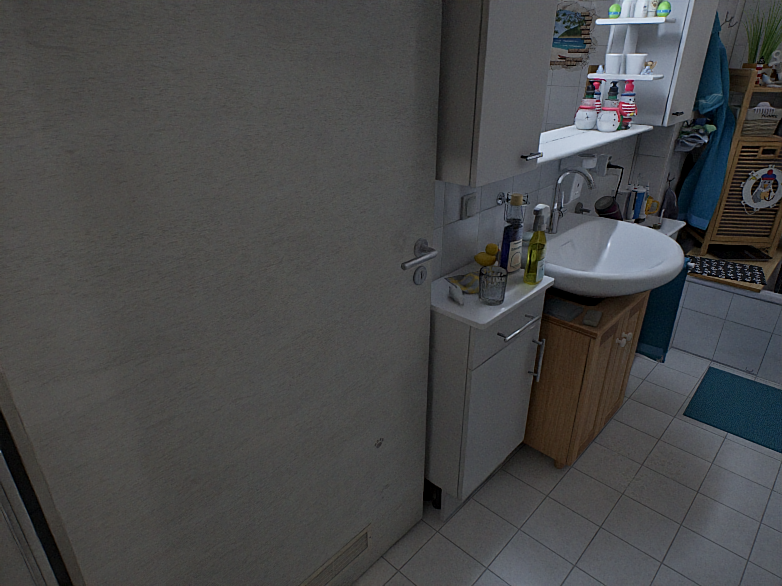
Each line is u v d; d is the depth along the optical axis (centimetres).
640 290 167.8
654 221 261.4
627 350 210.7
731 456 210.9
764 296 247.4
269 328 104.5
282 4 85.6
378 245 121.4
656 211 264.9
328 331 117.7
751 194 271.0
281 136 93.1
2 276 68.1
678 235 321.0
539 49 129.6
